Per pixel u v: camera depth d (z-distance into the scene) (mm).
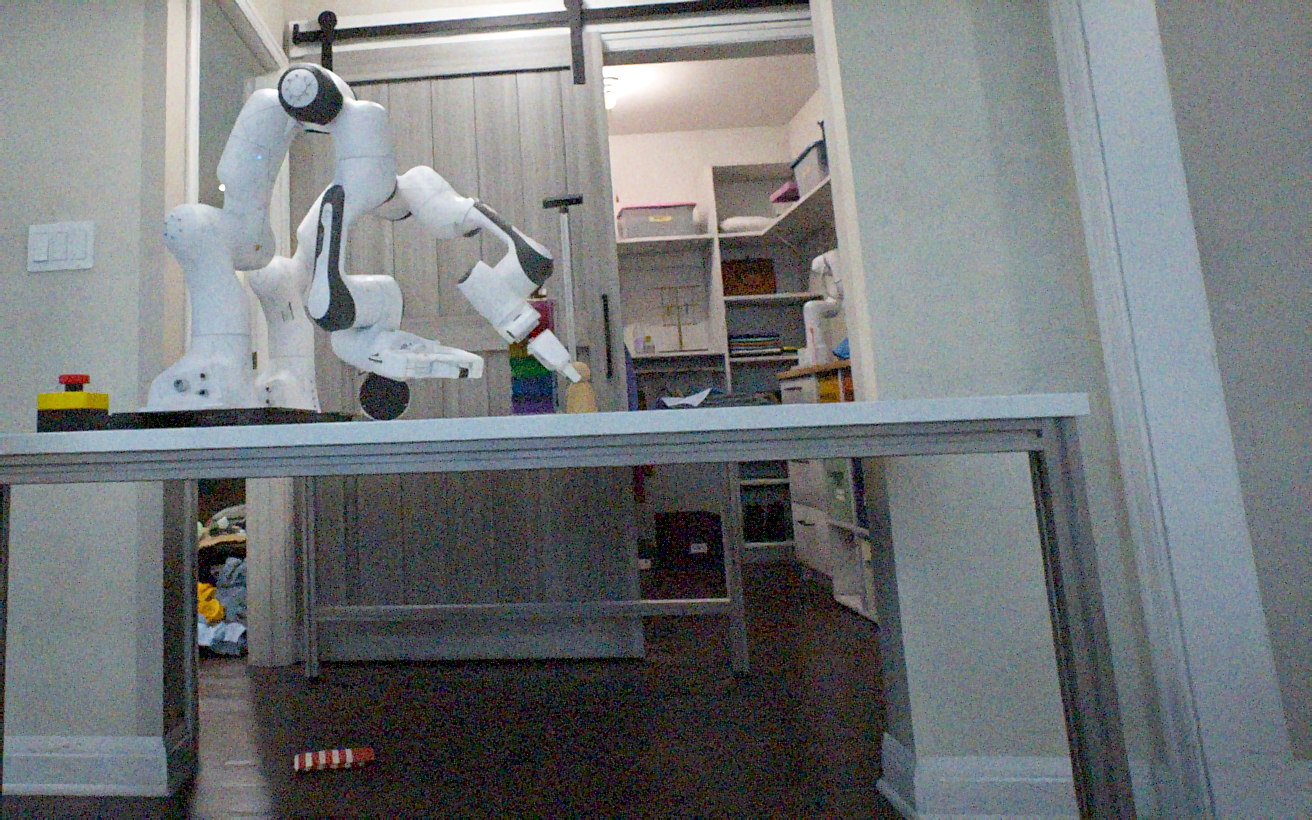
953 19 1793
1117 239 1577
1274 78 1710
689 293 5041
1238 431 1623
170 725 1905
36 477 1070
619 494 2816
